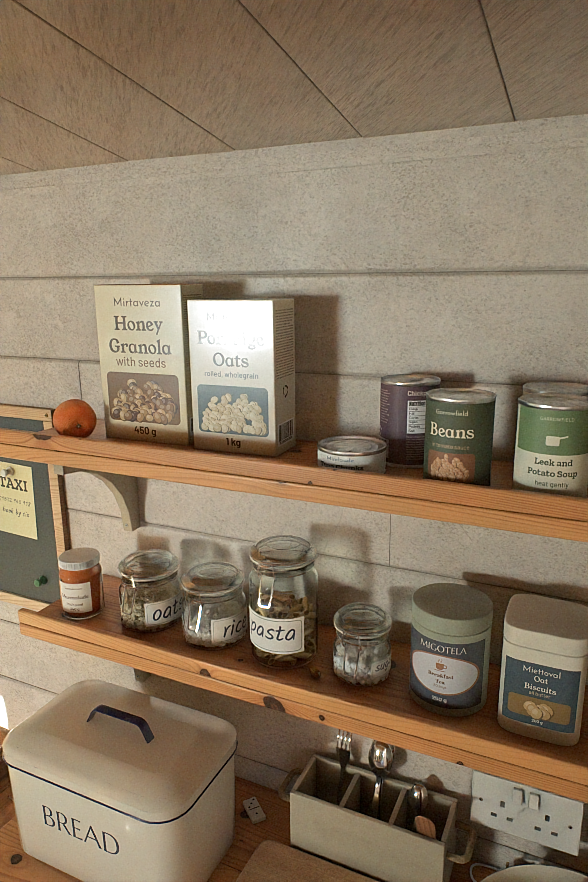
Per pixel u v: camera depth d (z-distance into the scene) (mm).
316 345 944
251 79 703
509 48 609
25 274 1150
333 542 1005
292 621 902
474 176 803
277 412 880
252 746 1171
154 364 945
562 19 556
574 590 865
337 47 624
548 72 649
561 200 769
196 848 945
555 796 907
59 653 1339
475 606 817
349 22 579
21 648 1389
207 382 904
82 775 939
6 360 1216
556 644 741
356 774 1050
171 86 732
